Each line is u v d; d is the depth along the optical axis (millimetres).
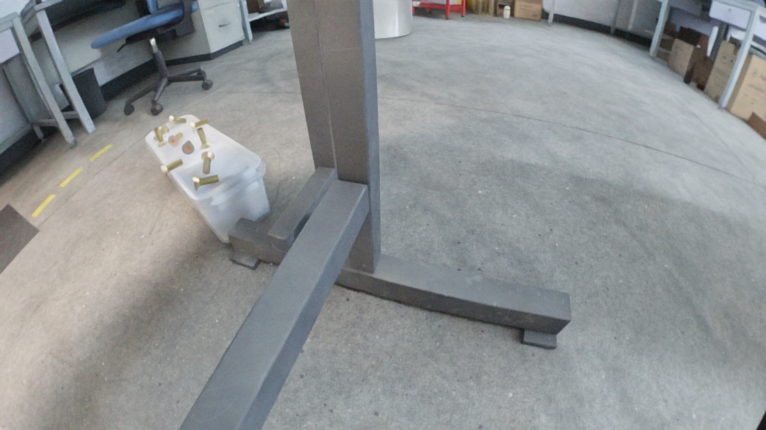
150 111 1329
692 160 689
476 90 1108
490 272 495
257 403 171
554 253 505
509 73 1277
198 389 376
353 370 396
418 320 445
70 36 1353
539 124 881
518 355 378
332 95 269
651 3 2207
